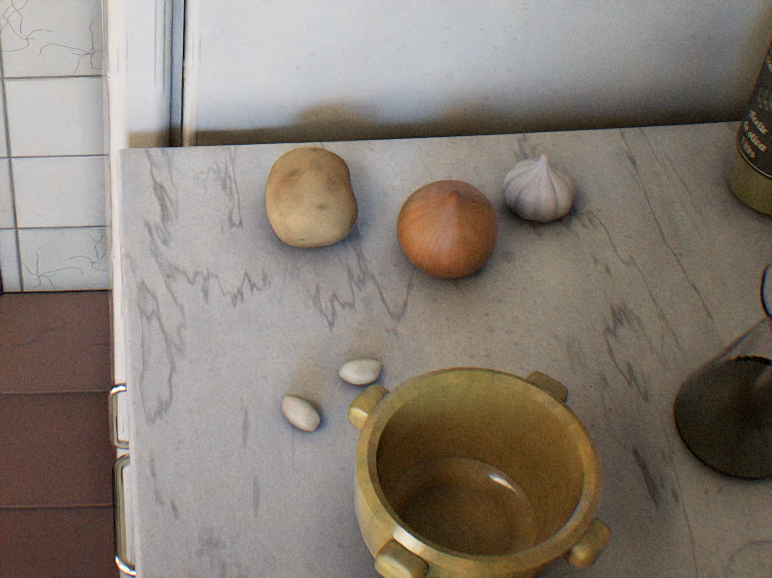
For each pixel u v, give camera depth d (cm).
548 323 87.2
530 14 99.4
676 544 72.0
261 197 97.8
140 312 88.8
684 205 96.1
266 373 84.4
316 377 84.0
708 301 88.1
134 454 79.3
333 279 91.0
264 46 100.2
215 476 77.9
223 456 79.1
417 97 104.1
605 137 102.7
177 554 73.3
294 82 102.6
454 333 86.8
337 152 101.7
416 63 101.9
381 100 104.2
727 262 91.1
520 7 98.9
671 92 105.3
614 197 97.1
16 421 182.4
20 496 172.0
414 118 105.5
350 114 104.9
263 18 98.5
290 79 102.3
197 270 91.9
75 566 163.1
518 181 94.7
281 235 91.8
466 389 72.6
